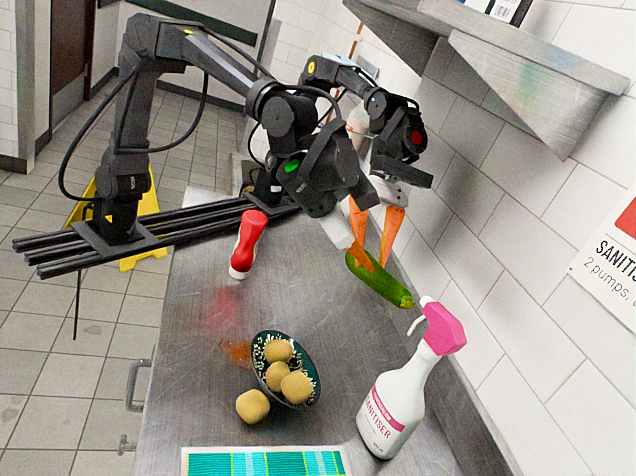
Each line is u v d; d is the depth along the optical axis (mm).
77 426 1462
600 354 549
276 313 880
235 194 1402
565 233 630
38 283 1927
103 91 4263
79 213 2284
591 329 566
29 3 2191
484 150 836
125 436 889
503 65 548
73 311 1862
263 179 1227
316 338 857
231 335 785
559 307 617
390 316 1009
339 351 848
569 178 641
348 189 603
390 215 820
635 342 513
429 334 596
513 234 725
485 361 731
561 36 709
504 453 634
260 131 2717
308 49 2473
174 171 3319
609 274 548
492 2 728
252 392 648
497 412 688
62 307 1860
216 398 662
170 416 612
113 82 4596
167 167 3336
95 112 617
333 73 949
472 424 701
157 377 658
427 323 866
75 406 1517
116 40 4619
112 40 4430
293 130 547
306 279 1023
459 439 723
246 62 4978
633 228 530
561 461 573
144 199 2214
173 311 786
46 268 742
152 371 665
